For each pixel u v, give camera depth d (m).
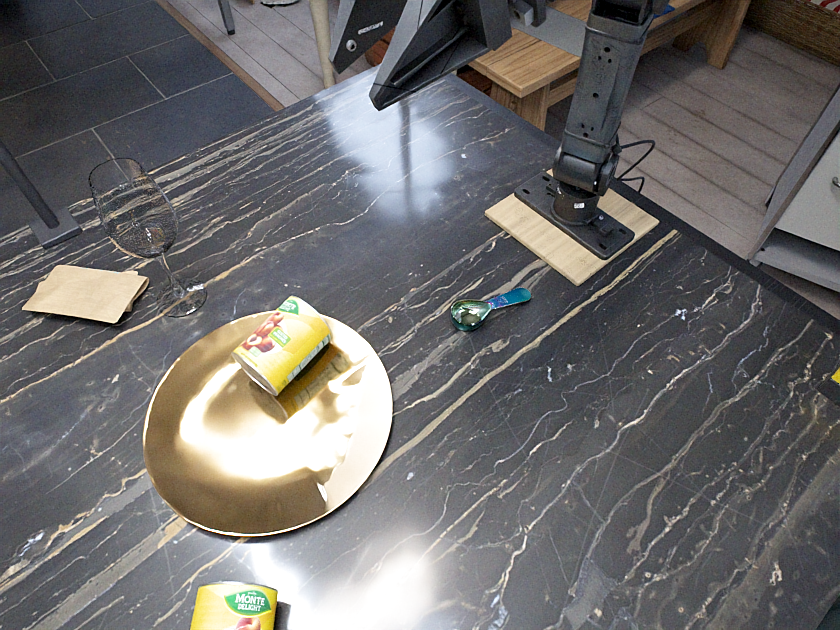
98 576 0.610
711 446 0.696
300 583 0.606
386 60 0.326
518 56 1.669
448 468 0.680
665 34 2.162
